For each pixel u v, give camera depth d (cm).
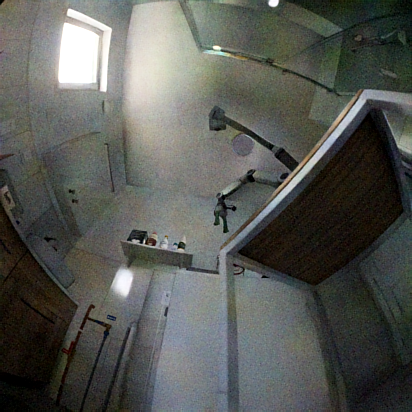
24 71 34.0
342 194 32.3
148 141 189.2
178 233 163.7
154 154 199.1
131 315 88.5
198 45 81.6
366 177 29.0
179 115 170.9
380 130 21.2
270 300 52.3
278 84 143.6
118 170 194.1
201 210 203.0
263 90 149.6
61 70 67.6
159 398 22.5
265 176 82.6
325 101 125.2
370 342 70.8
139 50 124.2
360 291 119.5
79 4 35.4
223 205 96.3
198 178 216.8
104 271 110.2
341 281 131.9
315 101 143.1
